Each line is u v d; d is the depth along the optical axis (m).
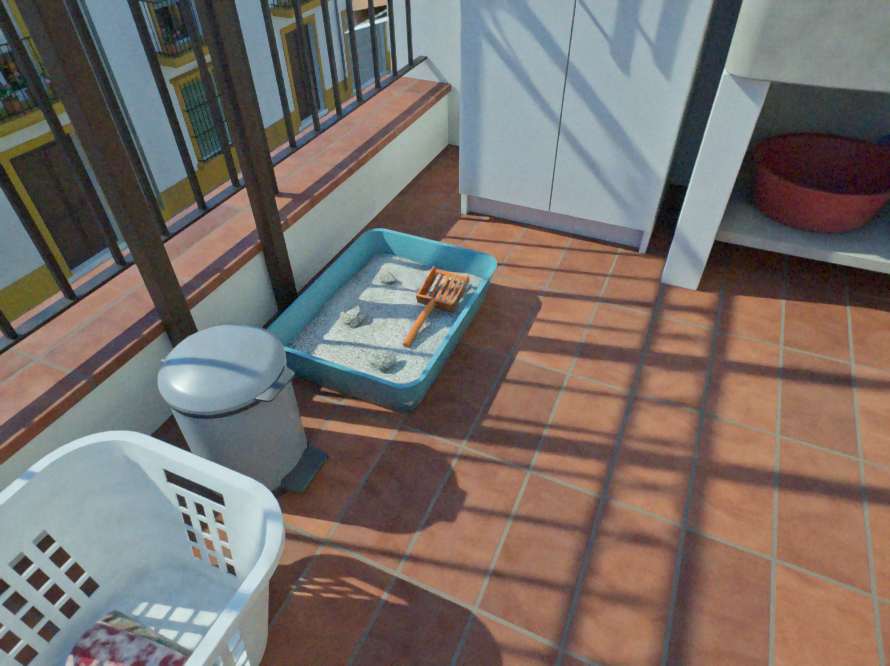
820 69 1.118
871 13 1.042
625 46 1.345
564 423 1.216
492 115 1.576
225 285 1.291
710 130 1.286
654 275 1.588
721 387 1.286
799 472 1.125
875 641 0.907
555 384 1.297
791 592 0.959
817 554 1.006
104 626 0.890
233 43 1.071
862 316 1.453
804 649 0.898
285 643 0.909
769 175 1.452
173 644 0.896
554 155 1.572
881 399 1.257
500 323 1.451
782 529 1.039
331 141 1.725
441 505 1.078
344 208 1.657
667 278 1.546
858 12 1.047
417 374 1.259
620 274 1.594
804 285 1.547
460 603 0.948
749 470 1.129
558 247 1.694
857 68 1.096
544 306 1.498
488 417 1.230
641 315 1.467
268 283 1.429
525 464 1.142
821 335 1.405
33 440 0.976
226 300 1.307
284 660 0.891
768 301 1.501
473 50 1.491
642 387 1.288
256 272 1.376
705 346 1.382
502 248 1.694
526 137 1.574
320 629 0.922
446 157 2.130
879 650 0.898
